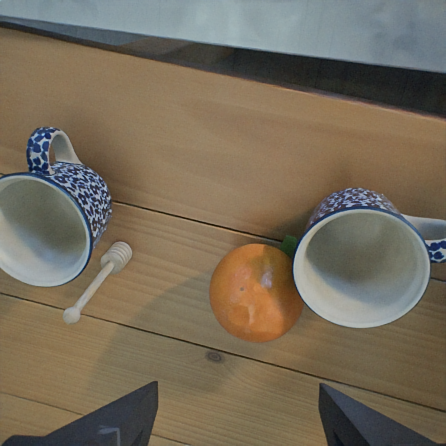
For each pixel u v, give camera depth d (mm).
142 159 449
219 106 420
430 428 498
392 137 405
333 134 412
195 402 538
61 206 471
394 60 375
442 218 422
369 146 411
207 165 440
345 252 436
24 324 540
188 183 449
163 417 553
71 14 403
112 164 455
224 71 424
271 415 527
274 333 400
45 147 380
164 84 421
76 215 473
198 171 444
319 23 374
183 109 426
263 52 1142
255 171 435
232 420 538
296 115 412
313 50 382
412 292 363
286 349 494
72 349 541
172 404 544
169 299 497
